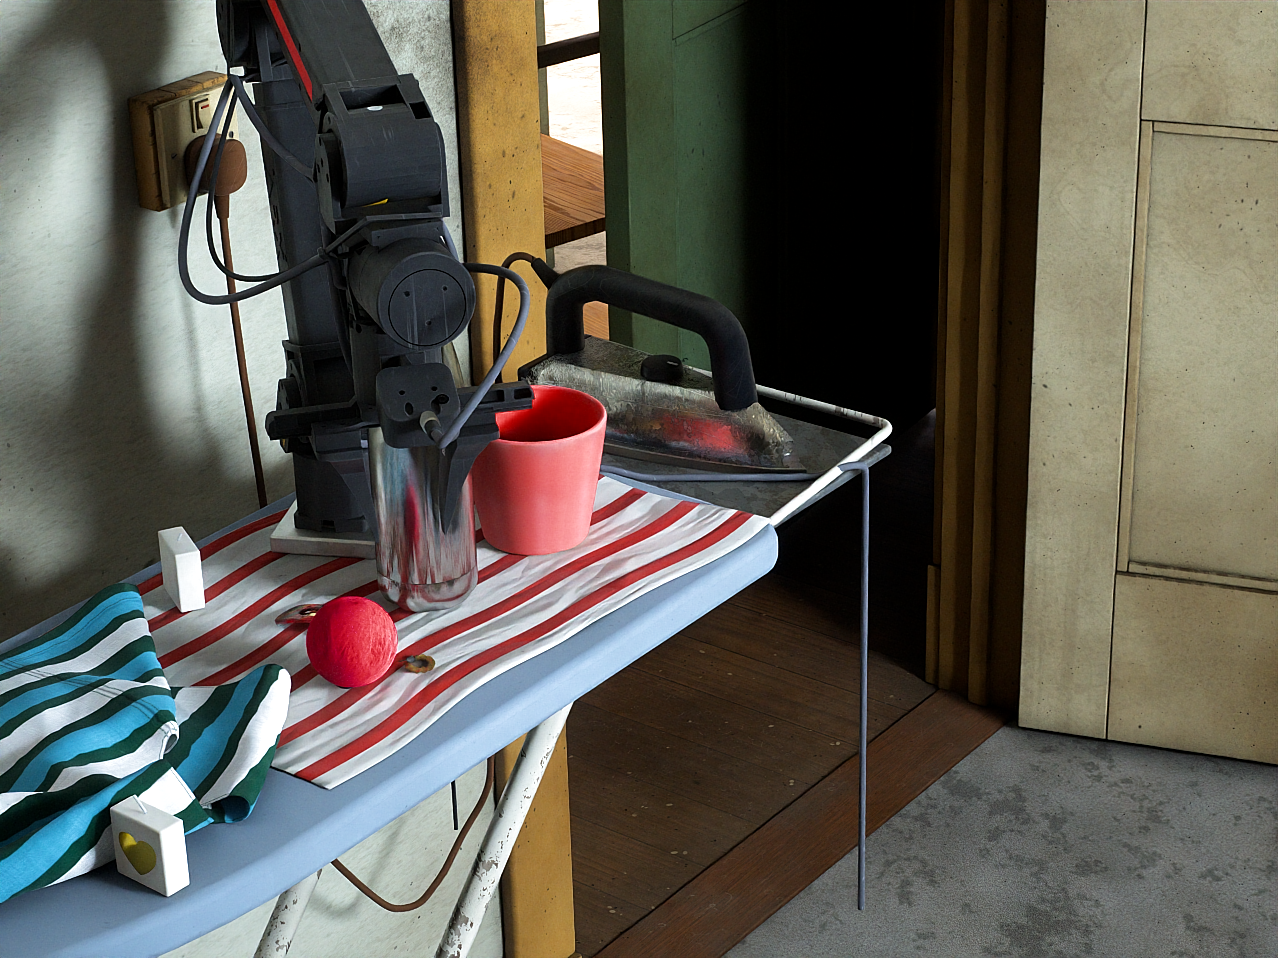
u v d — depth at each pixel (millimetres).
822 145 3807
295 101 1906
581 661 1857
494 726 1791
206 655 1871
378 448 1865
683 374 2176
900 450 4189
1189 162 3063
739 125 3589
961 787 3319
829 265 3903
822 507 4018
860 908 2316
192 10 2035
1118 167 3080
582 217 3763
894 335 4115
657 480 2126
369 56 1749
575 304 2199
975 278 3270
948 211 3266
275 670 1802
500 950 2661
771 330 3789
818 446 2182
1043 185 3118
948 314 3312
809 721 3468
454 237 2342
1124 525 3265
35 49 1924
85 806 1618
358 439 1753
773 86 3648
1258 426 3166
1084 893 3110
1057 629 3348
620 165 3349
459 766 1769
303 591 1952
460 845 2422
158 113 1994
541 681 1831
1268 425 3162
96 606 1903
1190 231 3096
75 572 2079
